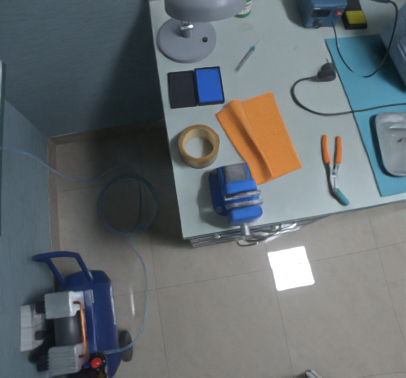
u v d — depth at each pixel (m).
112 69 1.211
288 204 0.734
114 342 1.245
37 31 0.951
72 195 1.652
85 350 1.027
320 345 1.466
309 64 0.844
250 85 0.822
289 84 0.825
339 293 1.535
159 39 0.838
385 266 1.574
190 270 1.555
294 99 0.807
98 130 1.655
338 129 0.791
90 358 1.117
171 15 0.461
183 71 0.821
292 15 0.893
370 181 0.753
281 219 0.724
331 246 1.600
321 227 1.626
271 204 0.733
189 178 0.748
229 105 0.783
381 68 0.841
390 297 1.531
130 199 1.651
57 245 1.546
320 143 0.779
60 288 1.245
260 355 1.451
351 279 1.555
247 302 1.518
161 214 1.631
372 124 0.790
